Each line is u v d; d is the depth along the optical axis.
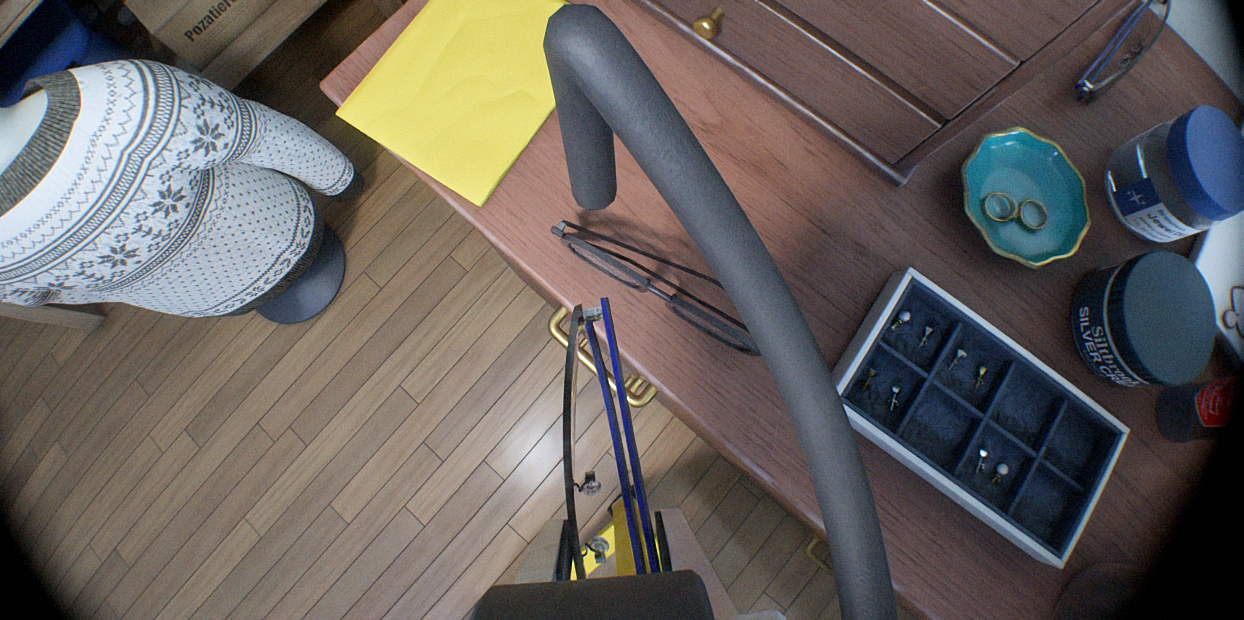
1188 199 0.293
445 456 1.123
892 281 0.334
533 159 0.369
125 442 1.132
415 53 0.386
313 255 1.033
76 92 0.558
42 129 0.532
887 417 0.316
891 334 0.328
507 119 0.372
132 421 1.144
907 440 0.312
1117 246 0.346
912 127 0.310
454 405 1.150
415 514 1.094
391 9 1.344
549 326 0.472
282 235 0.918
